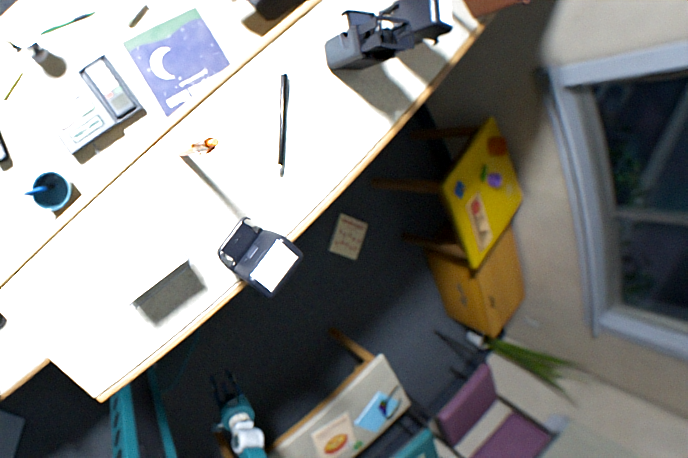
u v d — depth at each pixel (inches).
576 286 37.32
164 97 28.19
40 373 65.93
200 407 68.48
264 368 66.95
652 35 13.44
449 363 69.81
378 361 49.26
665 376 24.12
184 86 28.01
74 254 17.77
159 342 18.88
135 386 46.30
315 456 53.20
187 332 18.77
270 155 16.89
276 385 68.01
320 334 65.77
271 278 13.67
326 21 15.30
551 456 36.37
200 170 17.01
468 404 51.48
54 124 27.61
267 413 69.57
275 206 17.44
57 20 26.96
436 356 68.95
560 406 42.30
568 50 22.15
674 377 22.68
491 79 35.31
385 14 14.91
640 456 24.92
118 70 28.04
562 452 35.13
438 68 15.69
